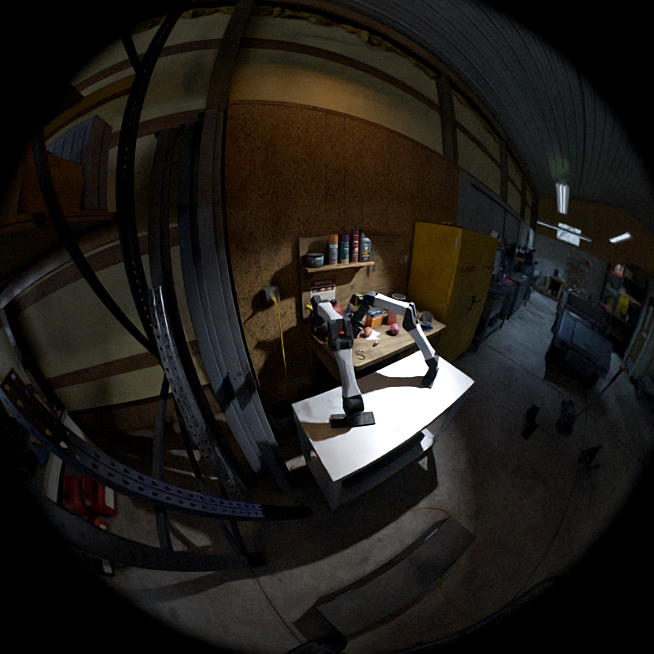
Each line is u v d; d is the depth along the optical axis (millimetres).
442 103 1258
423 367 1136
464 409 1659
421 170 1455
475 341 2744
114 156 466
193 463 715
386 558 592
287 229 1192
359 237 1347
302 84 812
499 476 923
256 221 1078
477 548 455
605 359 910
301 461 1316
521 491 702
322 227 1297
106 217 410
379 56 784
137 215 768
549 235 4633
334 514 928
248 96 728
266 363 1529
